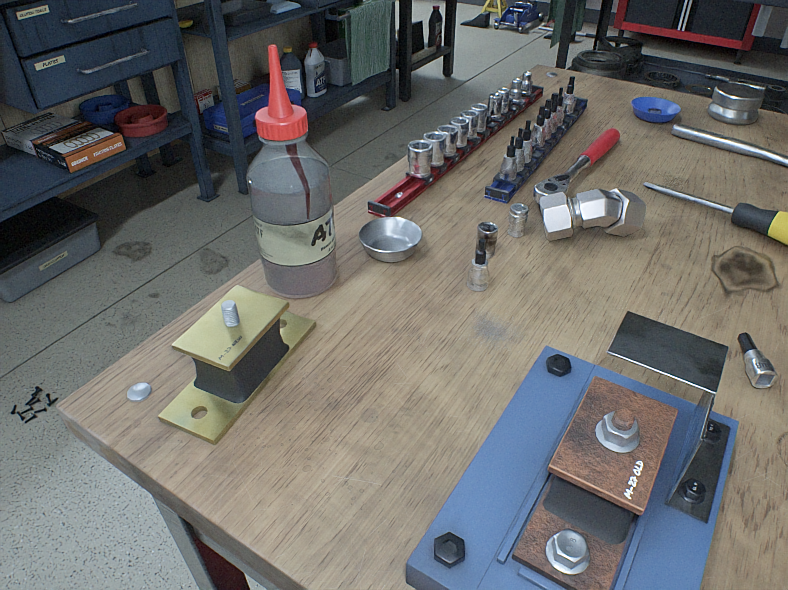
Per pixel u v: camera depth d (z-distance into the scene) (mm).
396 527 316
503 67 3576
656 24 3798
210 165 2539
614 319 449
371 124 2881
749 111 737
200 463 347
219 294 473
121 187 2390
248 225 2155
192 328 374
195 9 2315
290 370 407
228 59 2021
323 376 403
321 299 468
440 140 600
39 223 1921
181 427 363
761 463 345
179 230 2131
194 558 499
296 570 297
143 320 1742
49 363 1600
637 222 518
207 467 345
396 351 422
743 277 490
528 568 275
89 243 1977
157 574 1144
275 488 334
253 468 345
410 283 484
